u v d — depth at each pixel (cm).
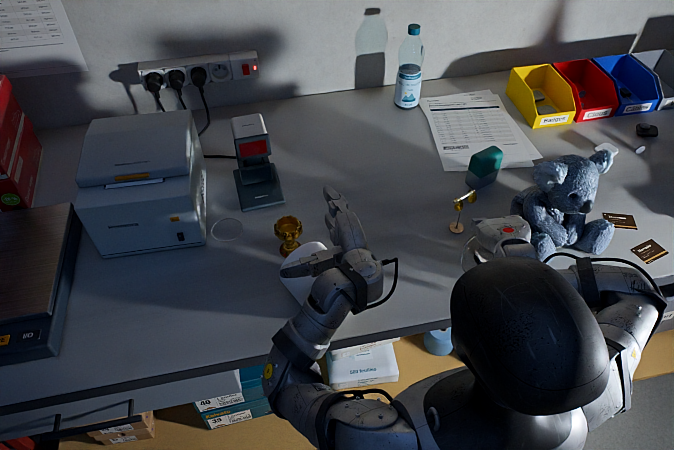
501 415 49.0
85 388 79.7
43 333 81.5
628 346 60.3
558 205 91.3
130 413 90.0
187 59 120.3
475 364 42.7
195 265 96.3
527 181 111.6
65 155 119.2
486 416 49.9
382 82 138.3
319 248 86.8
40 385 80.1
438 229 102.1
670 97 127.0
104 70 119.4
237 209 106.5
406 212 105.4
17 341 80.3
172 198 88.7
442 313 88.5
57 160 117.9
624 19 140.0
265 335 85.8
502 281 42.6
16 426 90.4
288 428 144.1
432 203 107.2
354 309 70.8
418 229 102.1
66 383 80.2
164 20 114.0
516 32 135.7
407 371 155.7
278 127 126.0
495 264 45.2
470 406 51.6
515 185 110.8
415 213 105.2
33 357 81.3
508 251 75.6
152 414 141.6
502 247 80.8
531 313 39.6
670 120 126.6
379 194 109.2
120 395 90.2
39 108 122.9
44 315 82.8
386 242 99.9
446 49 135.0
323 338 67.7
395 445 51.9
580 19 137.0
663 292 174.4
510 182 111.5
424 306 89.6
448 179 112.3
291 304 90.1
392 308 89.3
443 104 131.8
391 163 116.2
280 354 68.1
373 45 129.6
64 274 90.1
